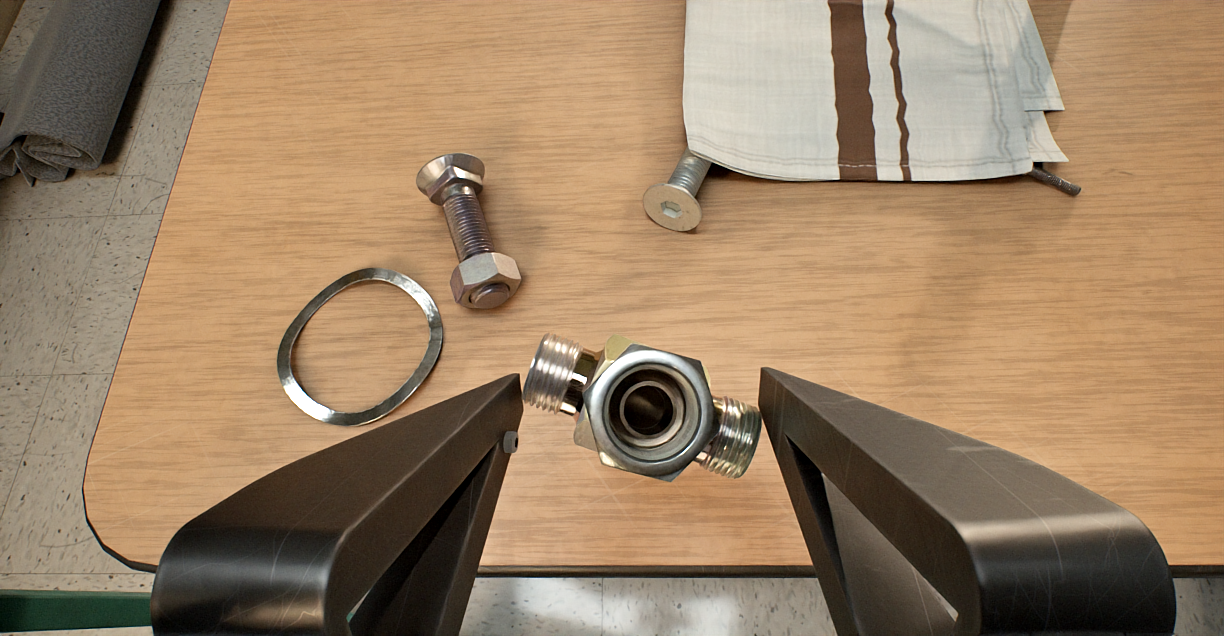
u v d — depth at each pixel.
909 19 0.284
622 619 0.880
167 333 0.258
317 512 0.078
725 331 0.240
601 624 0.879
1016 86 0.267
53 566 0.969
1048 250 0.242
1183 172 0.250
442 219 0.269
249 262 0.268
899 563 0.107
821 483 0.119
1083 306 0.233
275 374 0.248
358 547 0.076
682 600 0.883
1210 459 0.210
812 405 0.113
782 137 0.266
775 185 0.262
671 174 0.268
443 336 0.248
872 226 0.252
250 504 0.080
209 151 0.293
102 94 1.205
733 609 0.874
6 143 1.149
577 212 0.265
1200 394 0.218
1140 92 0.266
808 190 0.260
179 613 0.071
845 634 0.104
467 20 0.312
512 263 0.243
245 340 0.254
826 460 0.107
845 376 0.230
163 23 1.404
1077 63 0.274
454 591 0.108
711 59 0.283
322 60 0.309
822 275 0.245
